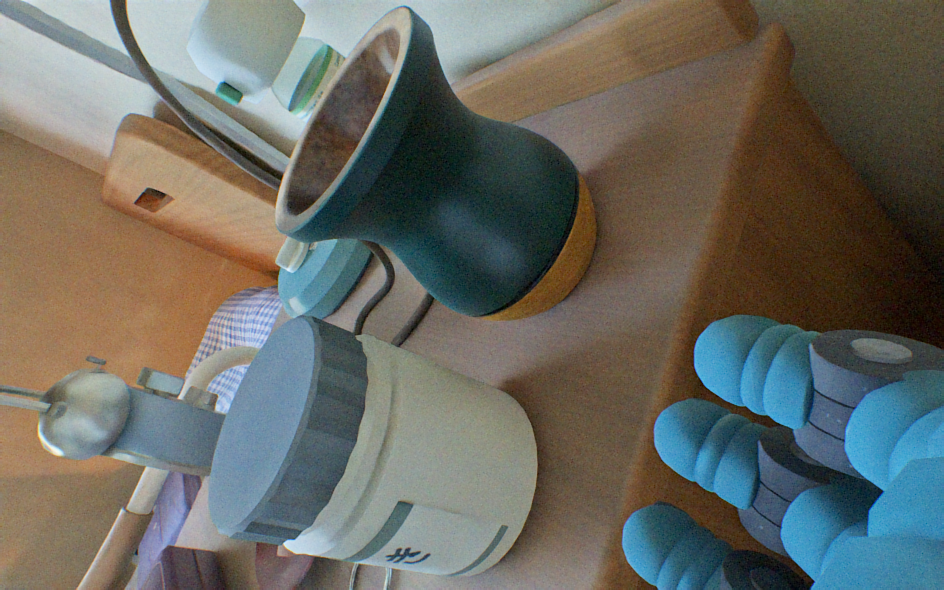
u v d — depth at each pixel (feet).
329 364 0.504
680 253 0.617
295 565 0.967
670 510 0.275
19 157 4.060
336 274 1.259
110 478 4.492
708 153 0.643
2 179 4.022
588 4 0.908
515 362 0.755
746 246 0.669
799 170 0.733
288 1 0.897
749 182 0.632
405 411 0.534
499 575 0.634
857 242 0.857
